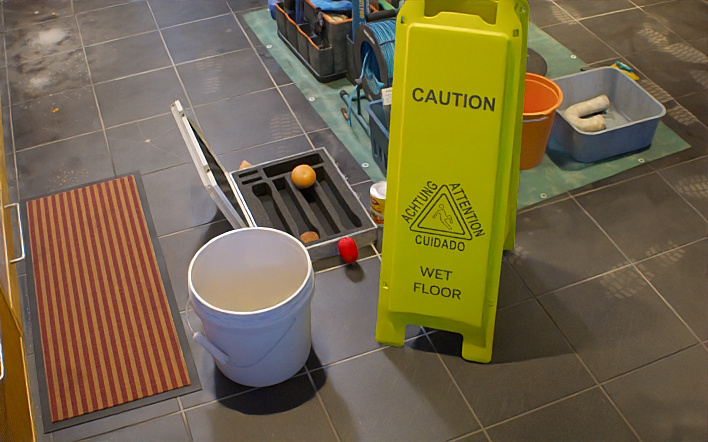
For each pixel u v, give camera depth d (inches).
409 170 70.43
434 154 69.07
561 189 97.16
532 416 73.65
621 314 82.27
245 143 106.35
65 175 102.83
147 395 76.65
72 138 108.85
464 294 74.85
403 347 80.36
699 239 90.03
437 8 68.26
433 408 74.83
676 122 106.76
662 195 95.80
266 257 79.60
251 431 73.62
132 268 89.55
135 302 85.72
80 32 131.22
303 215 93.56
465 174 69.15
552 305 83.64
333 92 114.40
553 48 121.58
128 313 84.58
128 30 130.79
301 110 111.47
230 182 96.49
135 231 94.07
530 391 75.75
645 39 123.24
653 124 100.27
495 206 70.11
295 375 78.35
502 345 80.03
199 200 98.14
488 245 71.76
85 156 105.68
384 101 98.75
